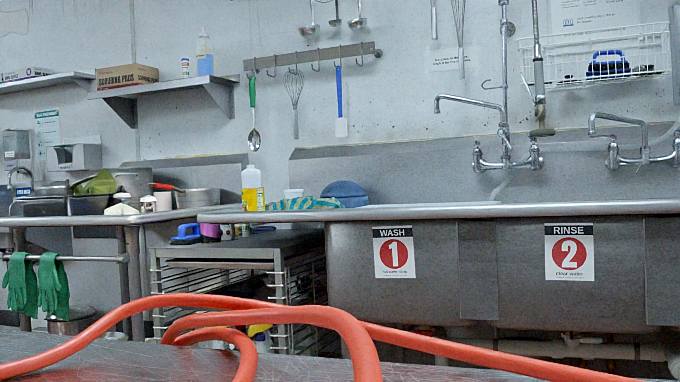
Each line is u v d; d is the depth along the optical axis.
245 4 2.672
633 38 2.073
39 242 2.928
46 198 2.227
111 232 2.991
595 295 1.469
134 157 2.945
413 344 0.305
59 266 2.130
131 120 2.916
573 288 1.489
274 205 2.034
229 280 2.612
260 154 2.669
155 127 2.888
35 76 3.012
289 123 2.608
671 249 1.397
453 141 2.311
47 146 3.172
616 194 2.054
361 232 1.702
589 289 1.474
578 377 0.239
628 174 2.037
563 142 2.115
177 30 2.819
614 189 2.056
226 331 0.341
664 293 1.406
